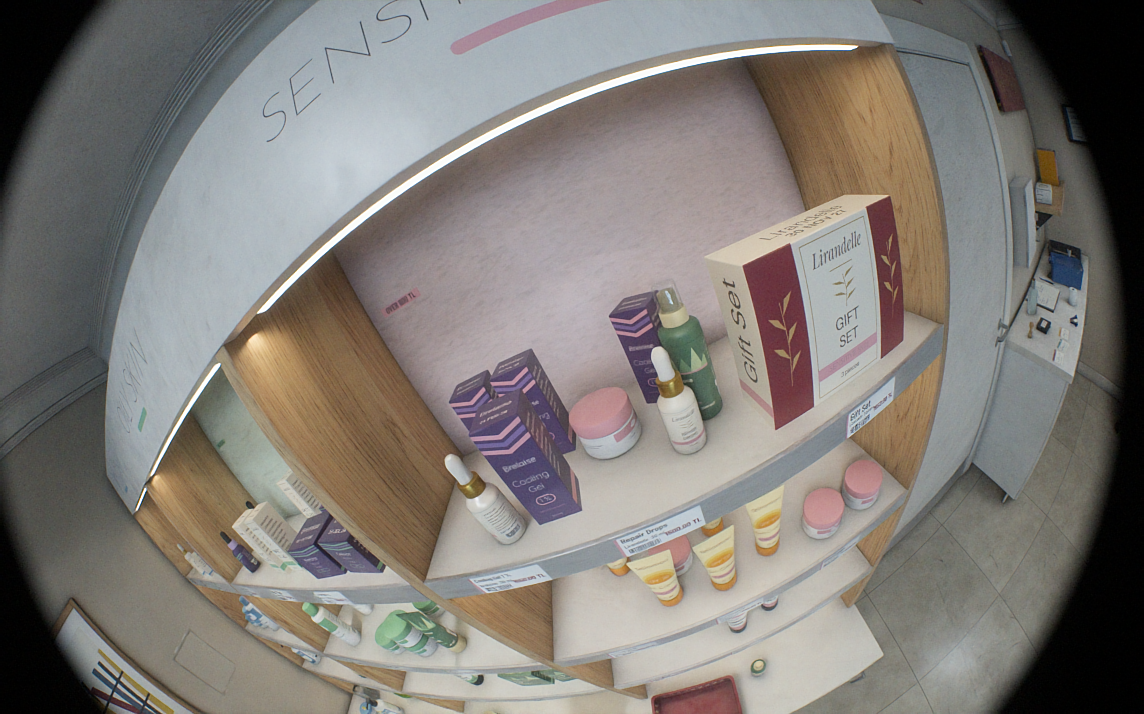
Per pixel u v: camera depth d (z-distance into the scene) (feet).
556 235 1.193
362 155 0.439
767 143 1.037
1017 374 1.230
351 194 0.462
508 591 1.237
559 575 0.815
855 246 0.582
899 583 2.195
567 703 1.972
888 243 0.568
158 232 0.421
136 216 0.873
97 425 1.029
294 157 0.424
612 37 0.377
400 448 1.121
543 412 1.122
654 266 1.237
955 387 1.668
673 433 0.872
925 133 0.362
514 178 1.113
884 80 0.376
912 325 0.683
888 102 0.416
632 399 1.295
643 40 0.377
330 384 0.916
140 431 0.672
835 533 1.017
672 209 1.158
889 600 2.120
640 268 1.240
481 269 1.231
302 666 2.033
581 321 1.312
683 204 1.150
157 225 0.413
